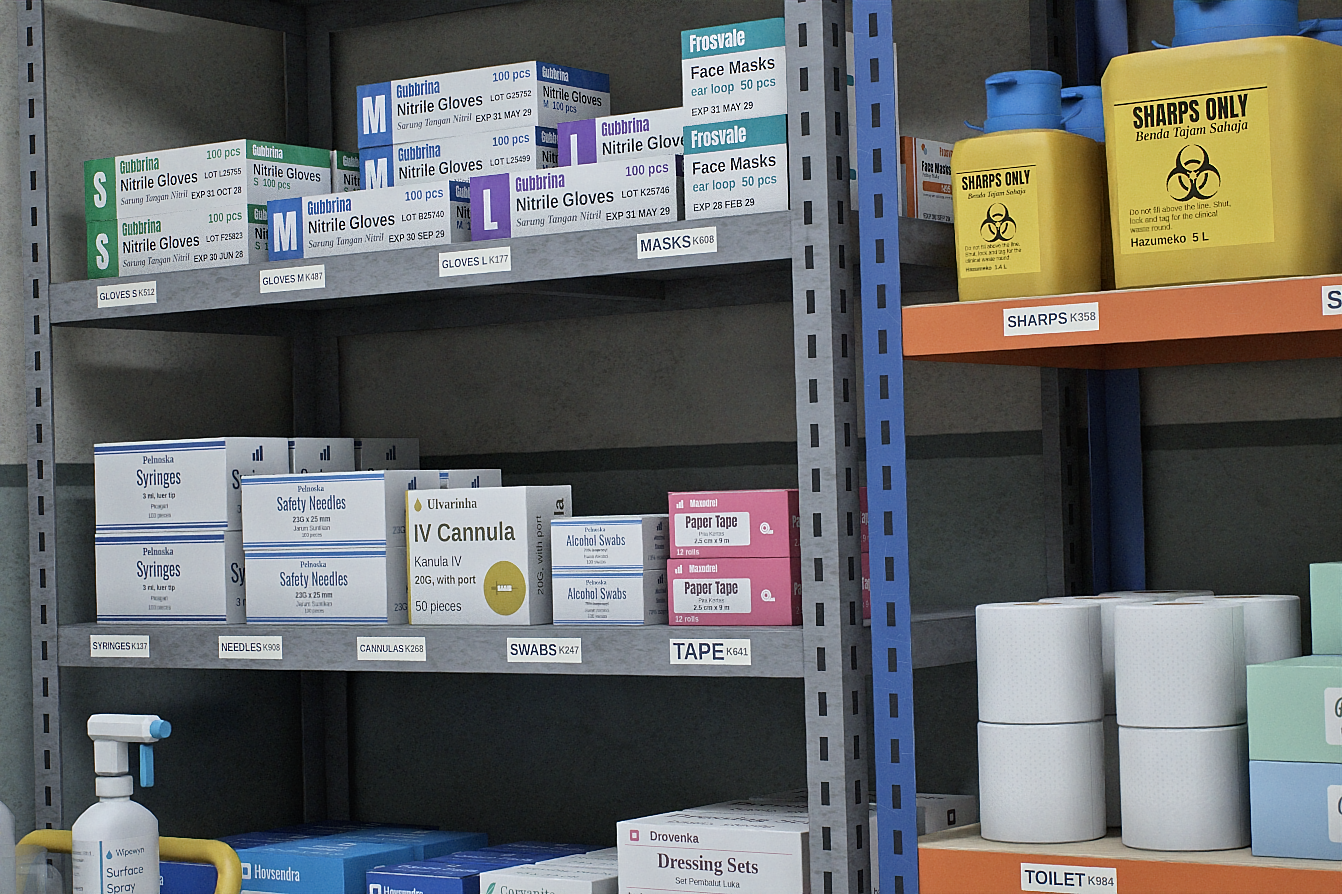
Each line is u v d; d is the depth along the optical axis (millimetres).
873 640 2343
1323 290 2112
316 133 3308
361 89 2909
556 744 3121
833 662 2365
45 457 2927
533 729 3140
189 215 2862
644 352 3051
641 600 2530
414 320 3217
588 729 3095
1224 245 2209
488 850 2861
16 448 2997
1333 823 2153
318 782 3289
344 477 2739
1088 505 2741
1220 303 2165
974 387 2814
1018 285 2316
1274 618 2333
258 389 3304
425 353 3232
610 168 2554
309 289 2714
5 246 2994
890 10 2333
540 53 3134
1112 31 2708
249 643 2755
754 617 2461
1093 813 2320
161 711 3158
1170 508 2690
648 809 3048
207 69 3254
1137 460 2692
